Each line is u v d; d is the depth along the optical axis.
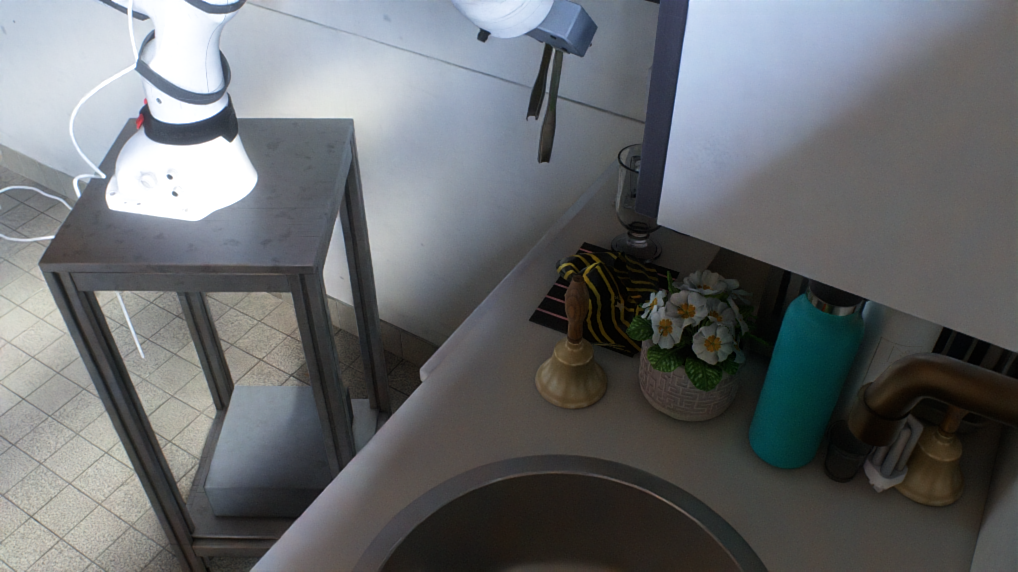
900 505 0.875
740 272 1.136
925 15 0.458
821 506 0.874
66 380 2.184
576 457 0.916
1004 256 0.512
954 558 0.829
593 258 1.082
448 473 0.901
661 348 0.898
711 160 0.583
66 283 1.217
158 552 1.825
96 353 1.313
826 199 0.554
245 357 2.250
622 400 0.977
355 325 2.281
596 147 1.526
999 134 0.473
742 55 0.527
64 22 2.196
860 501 0.878
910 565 0.824
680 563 0.905
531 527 0.954
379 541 0.839
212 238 1.236
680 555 0.899
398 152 1.808
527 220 1.723
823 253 0.578
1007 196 0.490
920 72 0.476
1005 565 0.697
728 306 0.938
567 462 0.911
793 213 0.573
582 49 0.828
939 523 0.859
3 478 1.959
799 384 0.818
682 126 0.579
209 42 1.140
